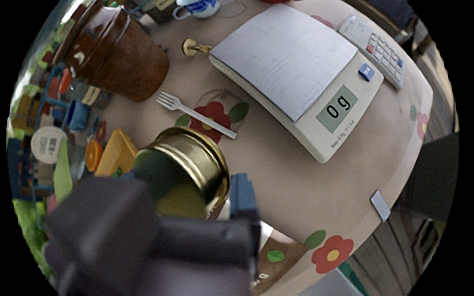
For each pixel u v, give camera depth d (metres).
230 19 0.251
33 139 0.197
